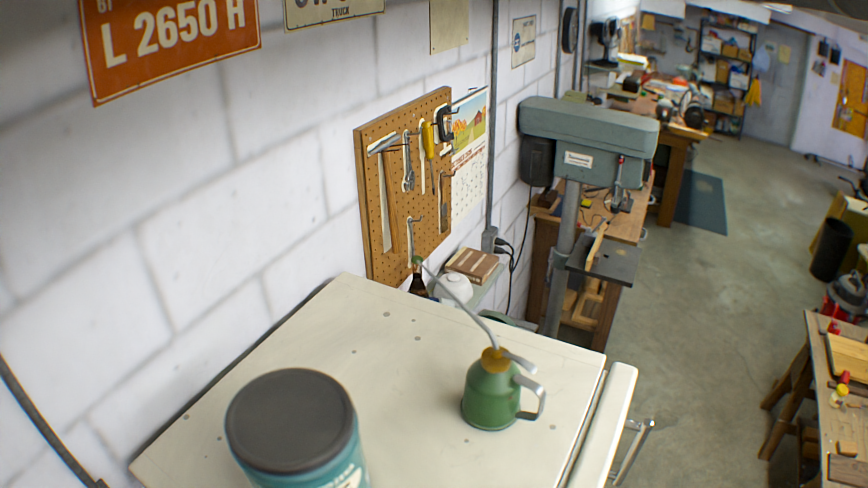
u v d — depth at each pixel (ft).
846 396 4.828
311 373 1.826
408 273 4.325
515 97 5.942
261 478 1.484
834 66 16.978
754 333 9.504
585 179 6.077
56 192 1.492
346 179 3.293
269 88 2.427
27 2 1.102
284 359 2.639
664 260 12.118
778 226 13.648
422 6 3.505
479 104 4.925
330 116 2.956
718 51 19.086
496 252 6.152
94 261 1.736
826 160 19.577
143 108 1.776
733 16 19.026
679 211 14.360
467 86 4.610
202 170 2.186
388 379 2.523
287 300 3.048
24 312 1.437
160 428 2.245
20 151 1.293
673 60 22.039
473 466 2.059
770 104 20.419
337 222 3.331
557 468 2.021
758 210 14.587
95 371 1.819
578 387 2.430
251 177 2.503
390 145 3.429
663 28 21.427
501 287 7.513
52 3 1.203
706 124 12.046
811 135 19.532
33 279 1.461
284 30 2.375
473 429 2.238
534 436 2.185
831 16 10.748
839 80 17.146
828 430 4.446
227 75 2.145
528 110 5.899
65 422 1.671
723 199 15.177
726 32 19.683
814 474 5.162
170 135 1.954
